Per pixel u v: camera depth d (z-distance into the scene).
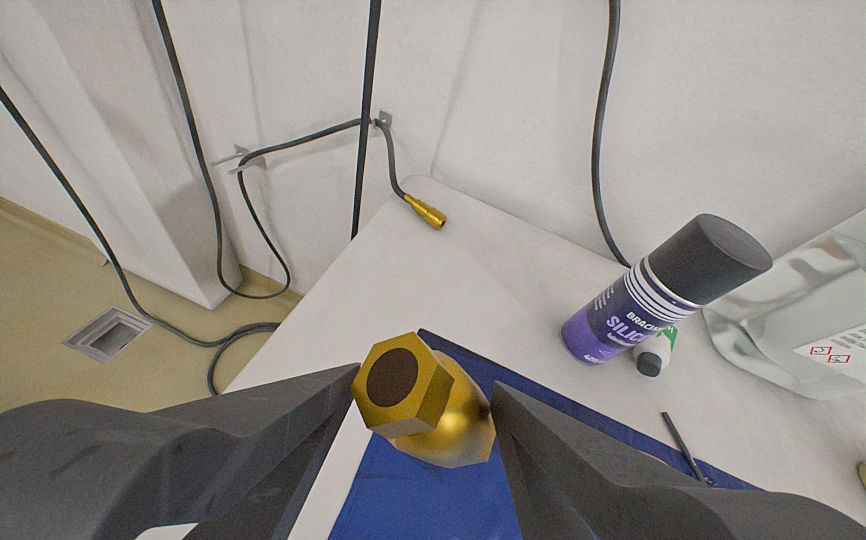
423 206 0.445
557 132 0.448
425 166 0.561
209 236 0.893
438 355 0.093
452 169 0.547
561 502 0.070
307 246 0.865
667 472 0.053
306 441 0.075
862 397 0.473
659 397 0.371
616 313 0.310
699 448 0.341
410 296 0.366
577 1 0.348
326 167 0.642
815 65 0.321
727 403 0.393
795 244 0.444
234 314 1.060
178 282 0.969
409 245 0.418
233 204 0.846
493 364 0.338
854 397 0.468
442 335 0.344
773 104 0.352
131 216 0.759
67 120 0.572
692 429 0.355
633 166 0.445
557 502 0.070
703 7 0.320
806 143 0.365
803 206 0.409
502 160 0.505
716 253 0.232
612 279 0.492
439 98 0.471
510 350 0.356
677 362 0.415
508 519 0.252
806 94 0.338
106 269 1.040
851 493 0.358
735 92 0.356
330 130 0.536
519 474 0.076
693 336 0.457
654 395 0.370
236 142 0.680
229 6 0.482
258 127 0.630
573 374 0.358
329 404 0.077
